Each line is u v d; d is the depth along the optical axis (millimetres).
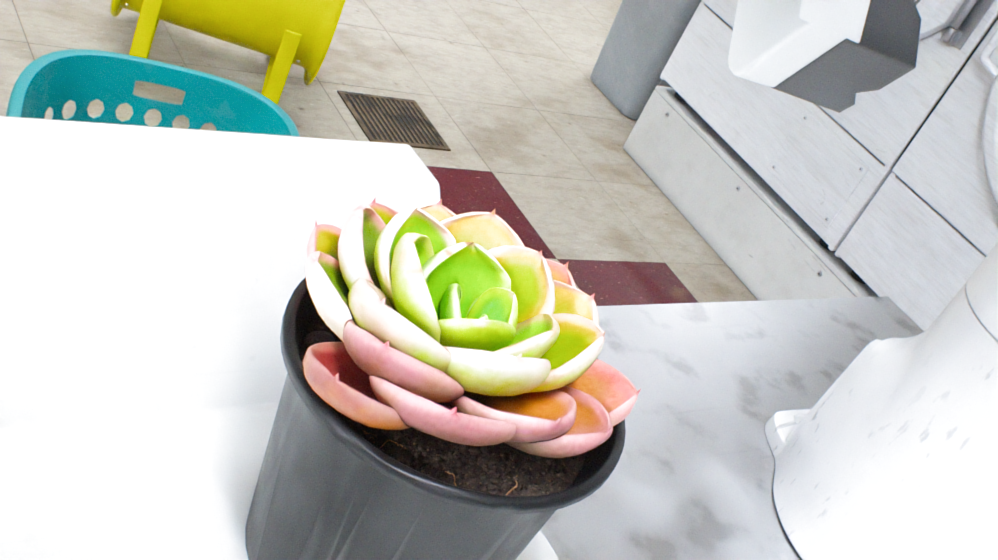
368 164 450
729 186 2653
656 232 2643
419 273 325
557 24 3488
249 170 413
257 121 1871
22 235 367
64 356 384
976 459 500
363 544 335
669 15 2962
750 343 700
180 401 414
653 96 2859
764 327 724
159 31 2437
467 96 2811
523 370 315
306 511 342
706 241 2708
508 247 364
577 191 2645
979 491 502
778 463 604
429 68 2851
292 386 340
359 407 303
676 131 2793
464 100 2786
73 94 1767
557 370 335
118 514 372
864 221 2347
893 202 2293
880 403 546
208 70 2390
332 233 365
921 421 518
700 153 2728
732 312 723
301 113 2407
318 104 2468
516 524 335
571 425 325
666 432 591
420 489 309
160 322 402
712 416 620
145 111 1843
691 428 603
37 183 366
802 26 126
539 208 2504
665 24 2975
